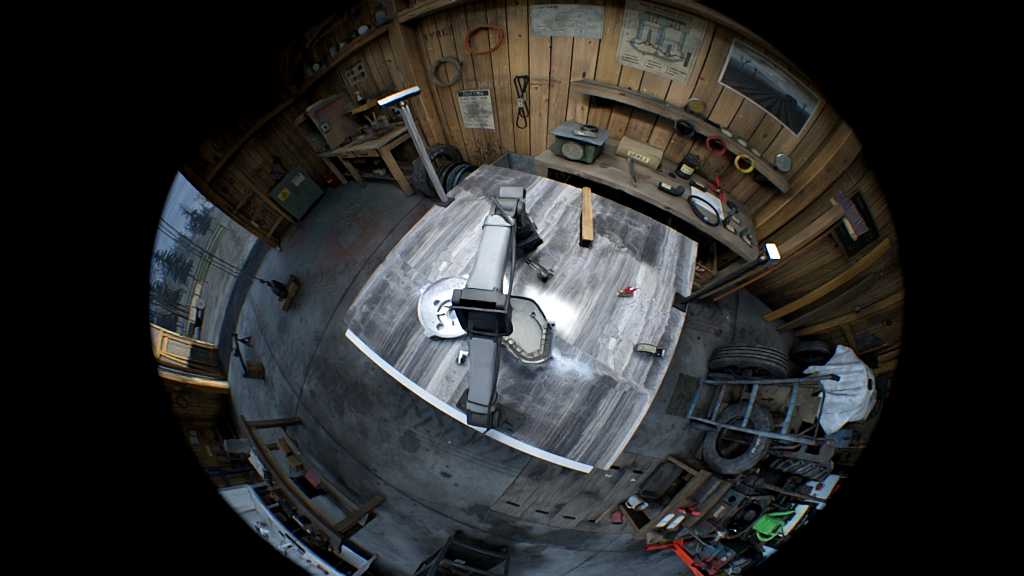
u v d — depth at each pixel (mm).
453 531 849
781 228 790
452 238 732
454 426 1267
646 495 918
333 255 1802
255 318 1541
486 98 1036
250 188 969
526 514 972
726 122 493
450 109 1209
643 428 1225
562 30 322
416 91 295
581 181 1406
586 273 675
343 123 1203
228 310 1595
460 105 1145
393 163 1527
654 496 905
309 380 1320
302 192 1818
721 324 1473
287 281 1609
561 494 1051
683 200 859
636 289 610
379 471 1064
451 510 965
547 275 672
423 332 616
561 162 935
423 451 1180
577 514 955
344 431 1176
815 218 453
